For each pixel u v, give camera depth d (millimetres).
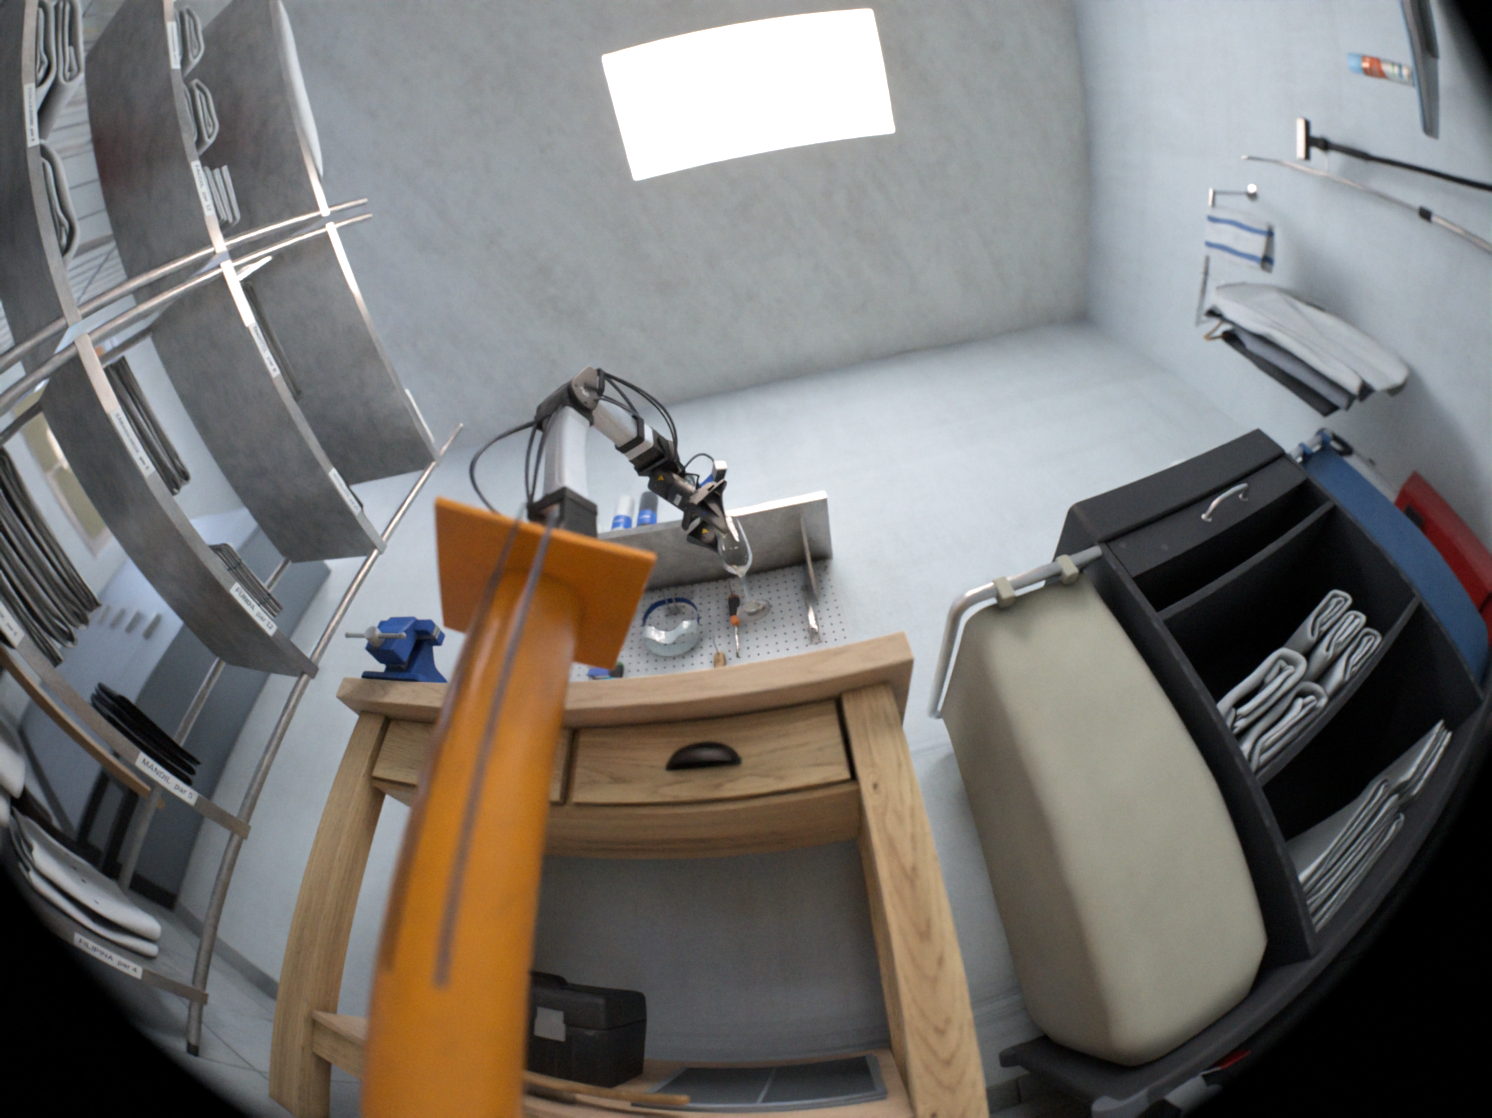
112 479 412
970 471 1595
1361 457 632
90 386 328
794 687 579
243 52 641
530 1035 266
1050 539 1246
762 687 585
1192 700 383
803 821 563
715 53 1699
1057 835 348
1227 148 1029
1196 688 381
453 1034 106
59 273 251
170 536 470
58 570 238
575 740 621
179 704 828
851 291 2274
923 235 2137
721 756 538
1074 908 265
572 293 2229
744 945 579
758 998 472
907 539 1419
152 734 338
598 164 1939
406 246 2045
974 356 2261
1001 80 1739
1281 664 359
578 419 773
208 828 653
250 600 572
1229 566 628
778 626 1241
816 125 1864
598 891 710
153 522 456
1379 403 582
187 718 514
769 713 600
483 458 2477
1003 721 527
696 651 1226
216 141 741
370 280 2110
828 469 1801
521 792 299
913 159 1955
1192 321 1511
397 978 129
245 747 988
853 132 1878
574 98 1784
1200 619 518
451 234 2040
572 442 735
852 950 529
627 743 595
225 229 674
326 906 325
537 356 2381
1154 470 1308
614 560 483
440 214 1987
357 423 1195
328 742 1055
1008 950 428
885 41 1683
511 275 2165
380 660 694
